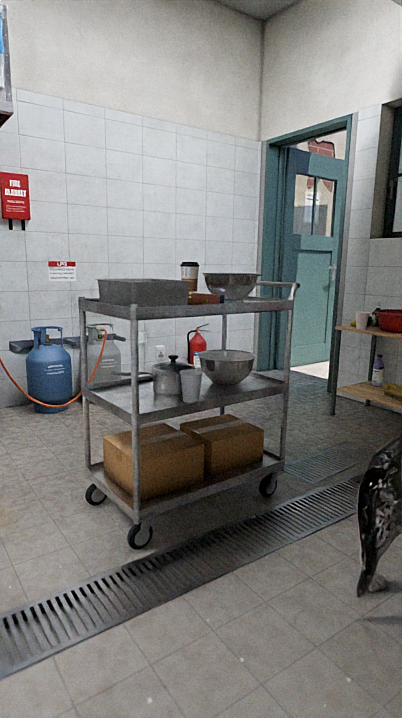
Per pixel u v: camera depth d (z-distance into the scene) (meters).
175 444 1.781
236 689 1.092
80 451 2.465
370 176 3.185
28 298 3.163
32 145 3.005
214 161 3.826
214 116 3.761
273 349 4.439
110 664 1.156
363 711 1.042
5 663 1.206
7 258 3.040
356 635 1.258
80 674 1.126
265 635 1.253
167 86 3.481
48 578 1.468
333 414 3.119
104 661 1.164
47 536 1.694
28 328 3.199
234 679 1.119
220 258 4.039
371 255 3.243
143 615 1.319
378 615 1.331
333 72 3.356
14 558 1.565
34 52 2.924
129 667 1.148
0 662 1.154
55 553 1.595
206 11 3.555
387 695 1.082
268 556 1.595
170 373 1.762
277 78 3.809
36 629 1.259
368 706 1.055
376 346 3.287
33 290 3.172
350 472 2.258
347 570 1.527
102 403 1.664
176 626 1.280
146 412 1.504
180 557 1.654
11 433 2.711
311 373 4.347
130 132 3.368
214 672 1.137
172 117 3.550
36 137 3.012
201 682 1.109
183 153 3.647
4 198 2.929
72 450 2.477
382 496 1.267
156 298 1.550
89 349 3.212
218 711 1.038
